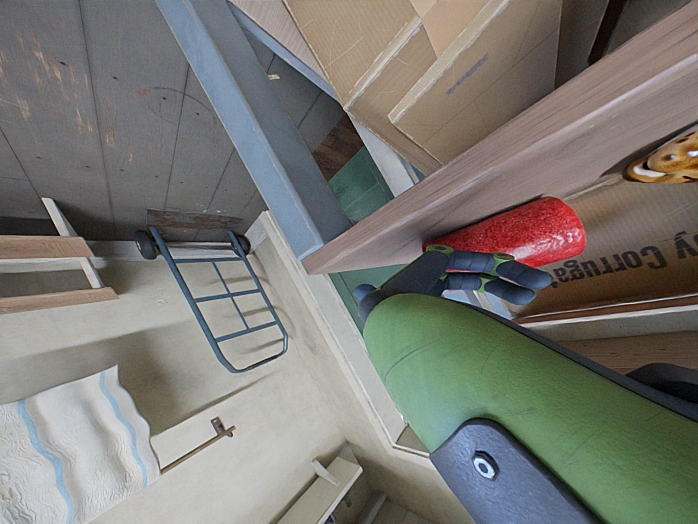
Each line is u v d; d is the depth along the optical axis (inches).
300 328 51.58
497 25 5.74
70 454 23.33
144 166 26.77
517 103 9.02
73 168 24.31
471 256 4.17
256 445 41.84
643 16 9.27
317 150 33.15
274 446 43.81
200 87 20.56
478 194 4.02
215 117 23.68
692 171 4.08
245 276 54.29
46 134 20.42
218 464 37.13
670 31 2.08
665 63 2.15
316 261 6.24
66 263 34.49
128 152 24.47
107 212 32.21
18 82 16.61
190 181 31.34
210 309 45.91
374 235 4.79
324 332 45.02
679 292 6.40
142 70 18.13
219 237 50.26
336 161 36.99
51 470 22.06
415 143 10.14
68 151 22.44
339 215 7.01
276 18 8.47
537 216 5.16
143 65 17.85
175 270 38.23
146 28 15.96
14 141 20.18
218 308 47.06
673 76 2.22
